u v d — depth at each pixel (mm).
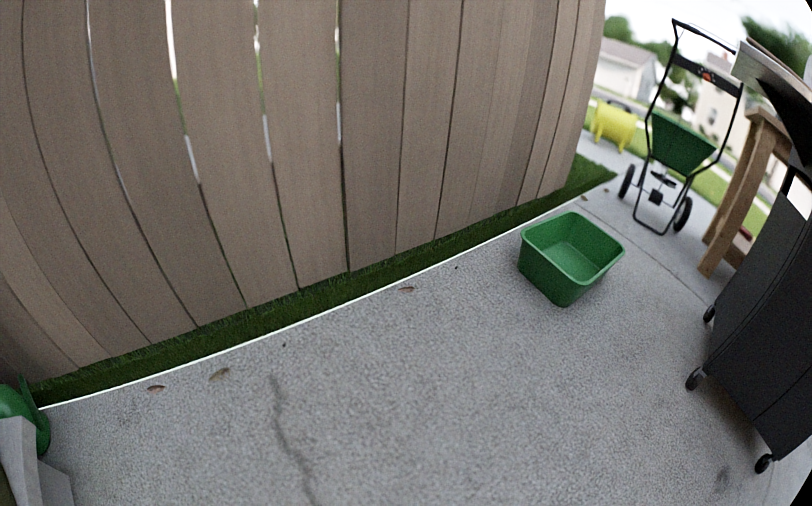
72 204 302
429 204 821
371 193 686
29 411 198
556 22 667
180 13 273
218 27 324
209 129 415
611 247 834
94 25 187
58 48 157
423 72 568
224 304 629
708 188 1870
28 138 185
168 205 437
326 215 663
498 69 669
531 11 597
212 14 305
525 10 587
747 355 292
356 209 688
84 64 210
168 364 539
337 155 591
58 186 269
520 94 767
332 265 761
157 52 289
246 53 376
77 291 368
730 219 680
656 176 1139
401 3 446
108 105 280
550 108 888
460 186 847
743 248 655
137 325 500
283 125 492
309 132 528
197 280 553
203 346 587
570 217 953
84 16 162
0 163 147
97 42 208
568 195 1264
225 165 467
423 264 873
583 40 768
